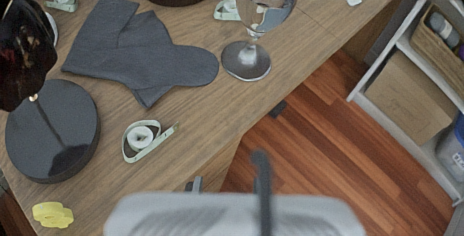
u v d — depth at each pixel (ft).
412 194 4.244
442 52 3.246
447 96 3.767
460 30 3.472
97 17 1.706
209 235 0.330
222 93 1.599
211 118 1.525
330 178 4.172
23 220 3.210
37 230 1.134
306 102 4.684
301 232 0.334
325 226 0.337
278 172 4.101
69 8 1.687
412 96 3.922
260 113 1.582
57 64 1.529
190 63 1.629
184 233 0.329
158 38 1.671
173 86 1.574
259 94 1.631
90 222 1.208
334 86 4.918
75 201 1.235
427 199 4.241
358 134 4.572
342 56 5.262
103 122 1.425
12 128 1.237
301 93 4.746
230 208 0.355
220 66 1.676
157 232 0.330
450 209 4.214
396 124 4.409
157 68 1.577
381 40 4.821
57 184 1.252
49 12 1.692
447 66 3.297
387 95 4.241
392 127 4.563
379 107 4.474
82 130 1.302
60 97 1.355
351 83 5.011
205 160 1.422
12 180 1.205
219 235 0.330
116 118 1.446
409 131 4.291
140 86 1.514
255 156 0.286
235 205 0.360
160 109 1.504
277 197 0.382
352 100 4.850
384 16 4.328
